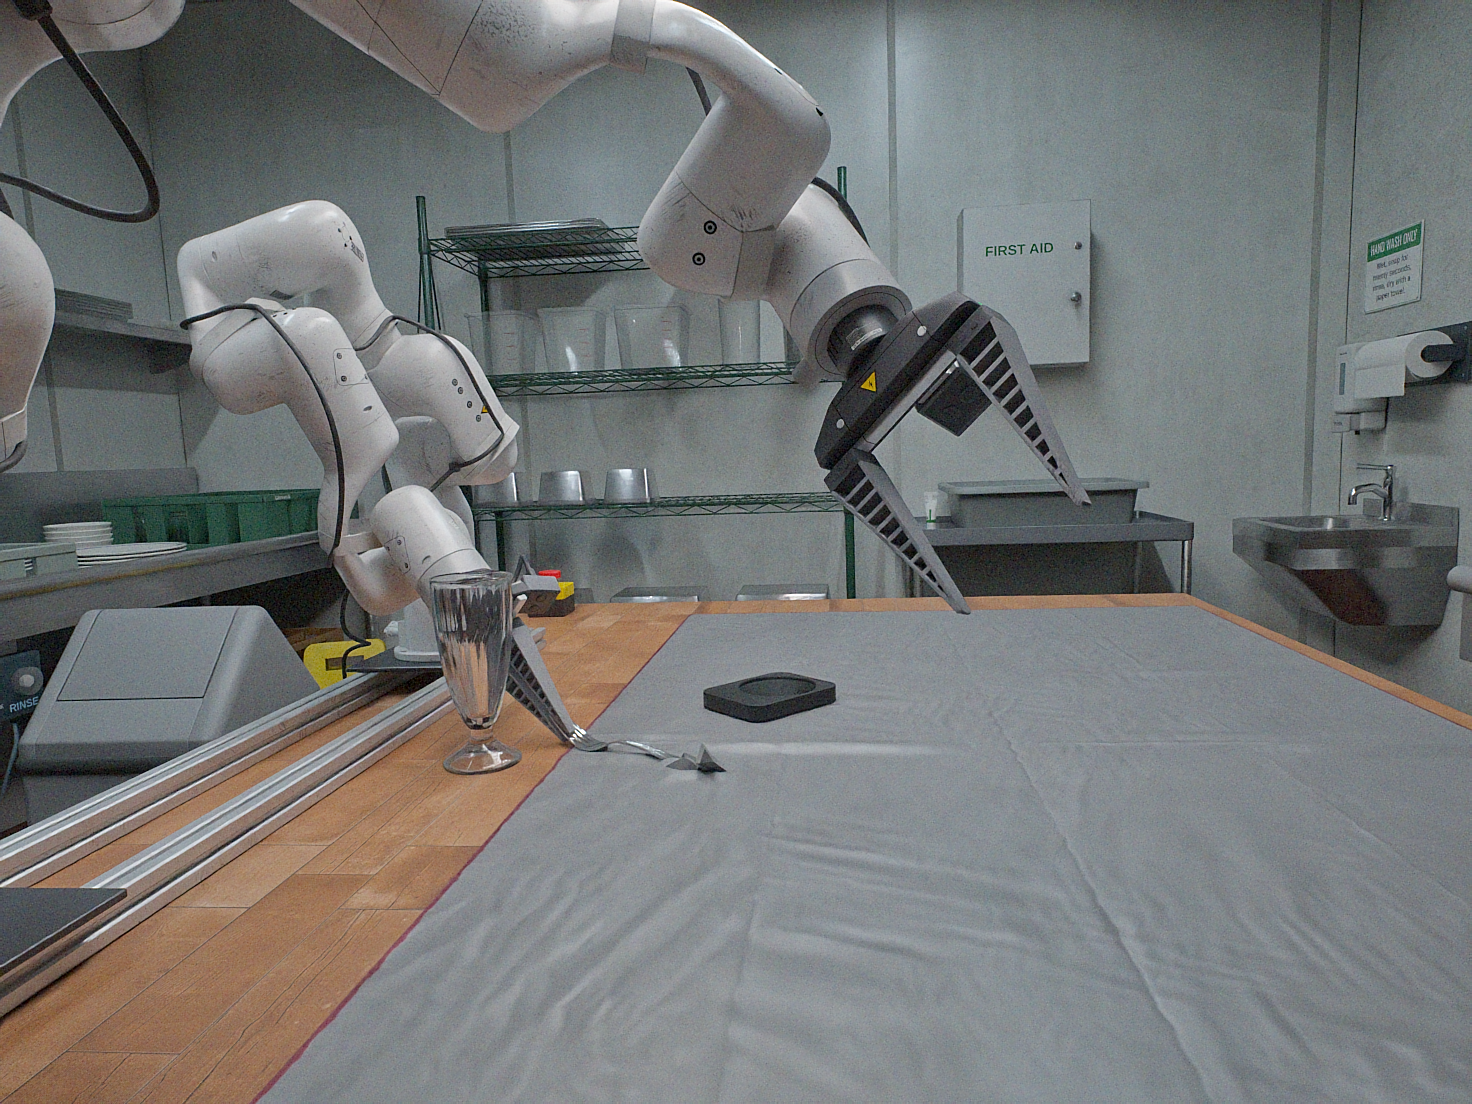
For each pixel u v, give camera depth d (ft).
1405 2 8.215
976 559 9.872
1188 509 9.569
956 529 8.305
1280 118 9.067
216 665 5.454
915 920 1.882
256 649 5.615
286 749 3.178
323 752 2.808
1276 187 9.138
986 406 2.113
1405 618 7.850
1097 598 5.529
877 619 5.102
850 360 1.904
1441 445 7.798
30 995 1.739
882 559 9.986
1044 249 8.966
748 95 1.759
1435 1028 1.505
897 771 2.734
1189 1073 1.414
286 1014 1.653
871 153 9.531
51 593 6.082
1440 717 3.074
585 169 9.881
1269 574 8.682
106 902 1.853
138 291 10.146
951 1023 1.549
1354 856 2.105
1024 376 1.676
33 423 8.817
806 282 1.965
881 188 9.558
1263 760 2.726
